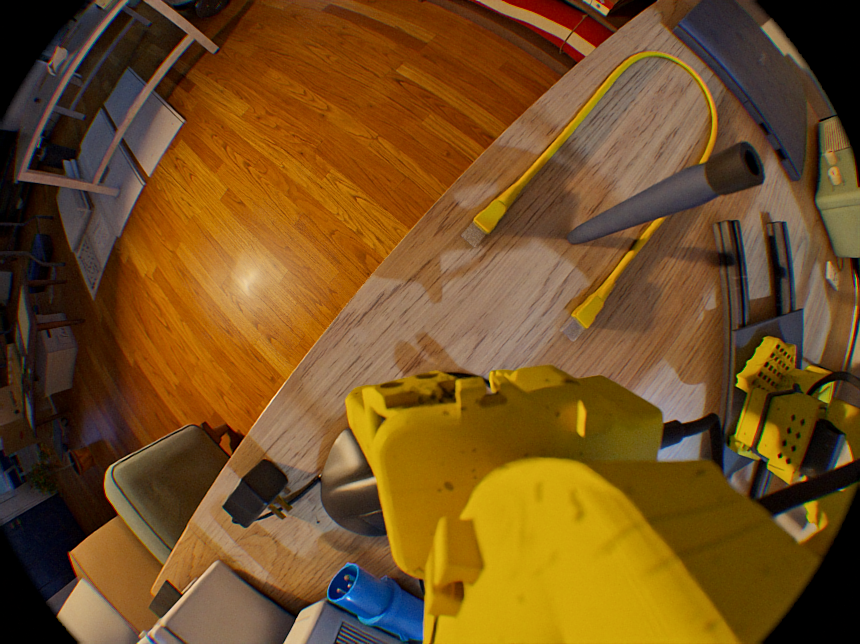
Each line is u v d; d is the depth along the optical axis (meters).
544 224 0.210
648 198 0.098
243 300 1.048
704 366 0.204
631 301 0.208
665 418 0.213
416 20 0.877
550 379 0.070
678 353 0.207
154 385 1.146
